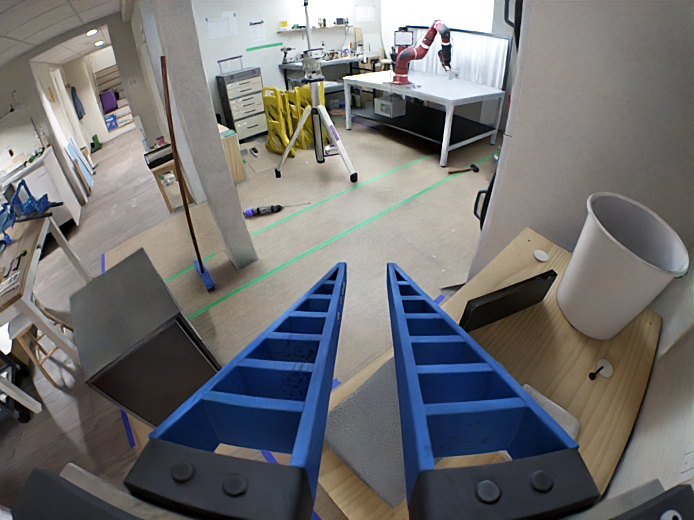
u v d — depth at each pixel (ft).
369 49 14.538
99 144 15.878
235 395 0.205
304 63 7.094
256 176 9.584
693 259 1.715
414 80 10.086
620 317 1.594
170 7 2.832
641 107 1.816
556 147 2.845
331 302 0.353
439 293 5.655
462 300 2.236
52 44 5.554
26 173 6.224
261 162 10.392
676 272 1.155
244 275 6.243
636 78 1.707
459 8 8.830
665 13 1.071
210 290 5.881
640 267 1.300
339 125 12.915
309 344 0.281
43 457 2.983
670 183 1.882
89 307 3.241
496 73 9.340
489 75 9.615
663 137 1.757
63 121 10.618
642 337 1.774
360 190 8.514
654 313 1.916
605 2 1.495
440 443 0.201
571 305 1.929
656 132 1.800
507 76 8.986
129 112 18.013
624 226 1.851
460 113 11.759
